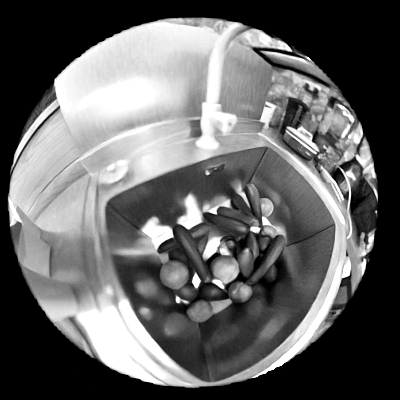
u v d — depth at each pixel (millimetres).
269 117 364
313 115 255
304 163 261
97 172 181
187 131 239
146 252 257
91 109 90
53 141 68
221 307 247
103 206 143
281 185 315
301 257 201
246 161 315
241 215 334
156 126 190
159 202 251
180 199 289
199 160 210
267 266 225
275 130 485
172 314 145
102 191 161
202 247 334
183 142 256
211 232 409
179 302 231
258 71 125
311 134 367
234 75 144
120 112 137
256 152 303
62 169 130
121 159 203
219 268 231
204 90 175
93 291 66
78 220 115
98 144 158
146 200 221
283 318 70
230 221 339
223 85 171
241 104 243
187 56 80
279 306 110
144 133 189
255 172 407
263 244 294
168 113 196
